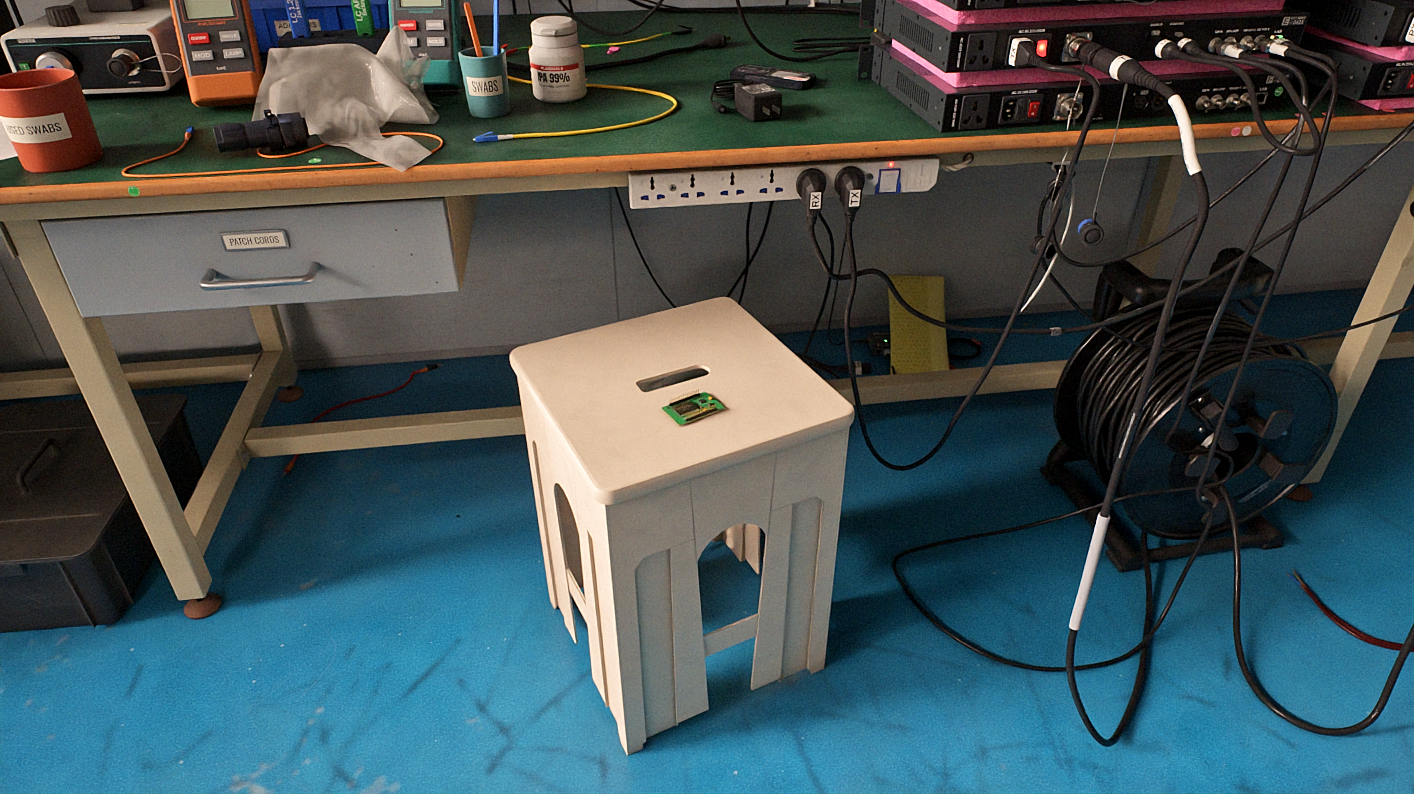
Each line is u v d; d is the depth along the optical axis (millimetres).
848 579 1423
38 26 1132
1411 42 1041
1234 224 2067
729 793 1126
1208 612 1365
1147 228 1915
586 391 1064
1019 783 1135
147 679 1271
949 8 1019
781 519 1075
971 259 2019
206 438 1732
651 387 1270
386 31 1195
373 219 1020
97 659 1300
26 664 1293
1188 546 1441
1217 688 1252
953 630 1338
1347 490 1595
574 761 1163
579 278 1909
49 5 1501
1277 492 1439
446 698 1243
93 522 1311
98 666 1290
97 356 1115
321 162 969
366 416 1789
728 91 1134
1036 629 1339
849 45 1367
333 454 1690
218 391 1864
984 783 1136
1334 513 1546
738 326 1187
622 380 1083
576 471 1007
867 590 1404
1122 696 1242
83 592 1310
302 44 1160
